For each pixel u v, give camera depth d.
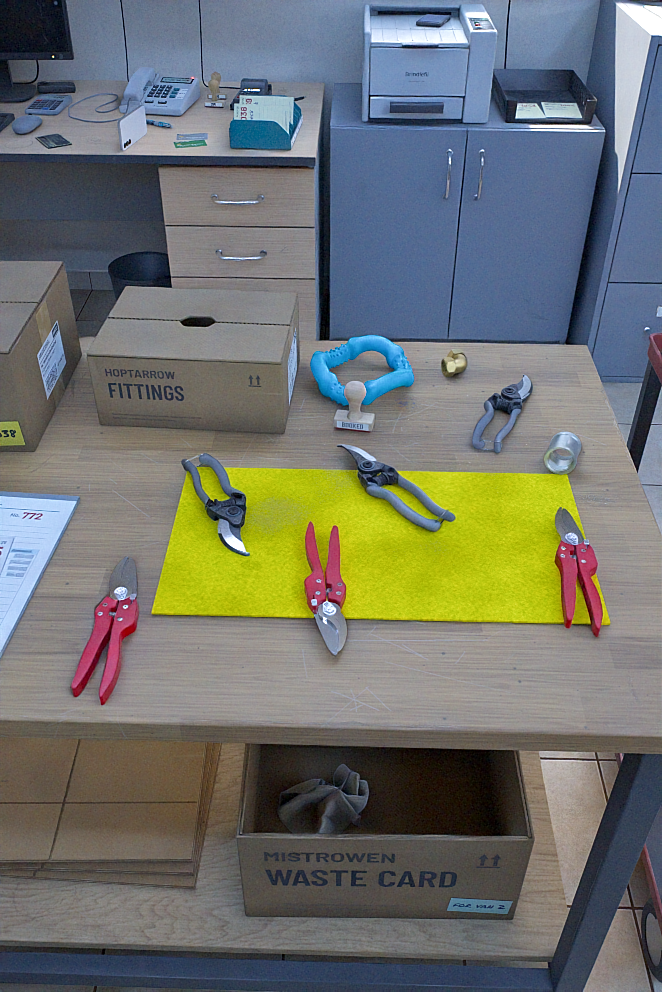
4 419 1.158
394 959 1.477
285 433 1.227
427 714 0.860
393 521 1.076
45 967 1.290
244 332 1.214
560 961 1.233
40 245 3.301
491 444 1.209
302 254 2.552
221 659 0.912
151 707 0.865
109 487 1.133
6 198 3.116
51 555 1.031
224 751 1.556
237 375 1.172
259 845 1.203
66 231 3.264
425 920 1.327
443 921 1.326
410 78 2.474
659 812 1.476
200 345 1.186
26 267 1.279
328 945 1.298
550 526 1.070
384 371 1.356
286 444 1.207
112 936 1.307
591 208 2.788
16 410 1.148
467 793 1.488
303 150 2.375
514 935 1.310
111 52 2.881
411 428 1.238
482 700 0.873
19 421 1.159
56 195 3.104
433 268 2.788
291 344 1.247
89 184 3.077
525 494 1.117
